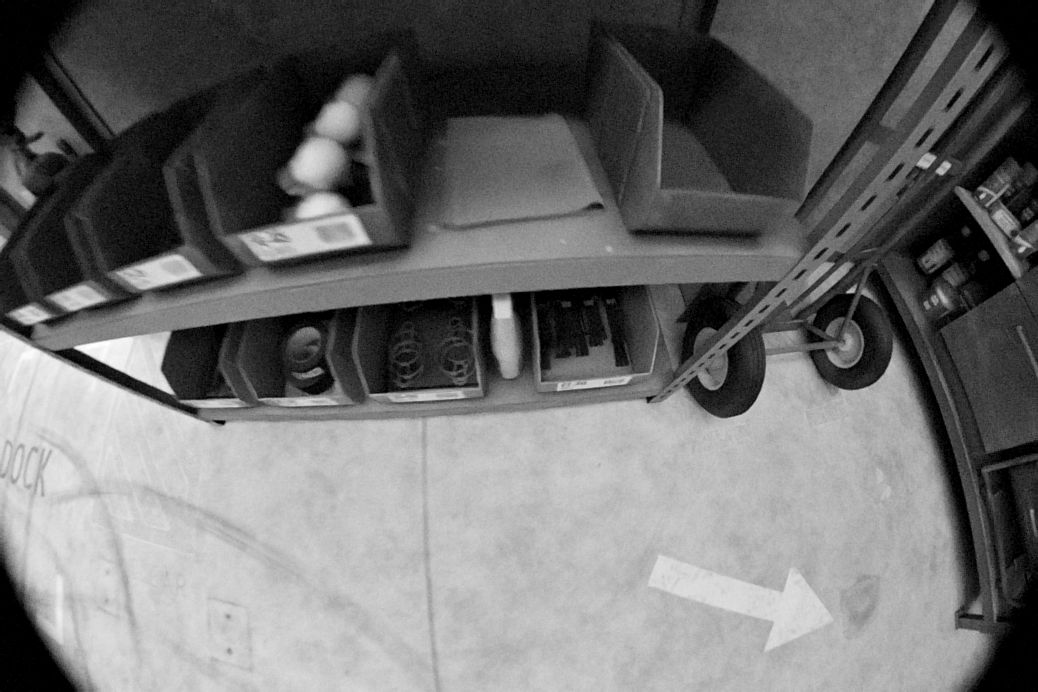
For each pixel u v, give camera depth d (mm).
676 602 568
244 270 278
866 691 392
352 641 523
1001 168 379
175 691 381
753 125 264
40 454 594
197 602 509
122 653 386
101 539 524
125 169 206
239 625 503
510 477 694
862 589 524
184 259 217
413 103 290
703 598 567
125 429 686
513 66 469
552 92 417
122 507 581
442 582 594
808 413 743
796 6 329
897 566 533
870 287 942
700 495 669
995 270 629
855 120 504
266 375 601
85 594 431
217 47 322
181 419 717
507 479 692
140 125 254
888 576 526
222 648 468
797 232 305
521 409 760
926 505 593
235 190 219
